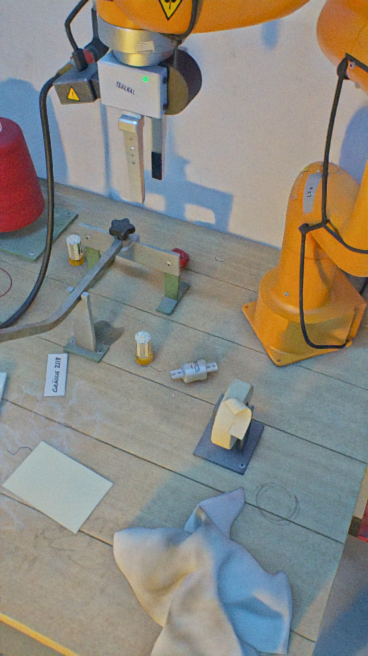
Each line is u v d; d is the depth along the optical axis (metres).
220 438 0.725
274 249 1.058
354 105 0.835
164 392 0.851
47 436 0.801
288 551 0.705
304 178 0.734
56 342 0.908
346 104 0.839
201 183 1.040
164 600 0.643
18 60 1.024
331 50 0.596
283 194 0.984
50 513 0.729
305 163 0.929
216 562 0.593
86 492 0.748
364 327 0.942
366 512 1.258
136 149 0.581
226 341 0.916
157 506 0.739
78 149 1.105
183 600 0.595
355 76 0.573
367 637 1.459
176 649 0.600
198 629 0.599
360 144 0.870
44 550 0.700
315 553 0.704
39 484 0.753
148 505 0.739
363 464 0.782
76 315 0.843
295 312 0.851
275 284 0.870
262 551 0.704
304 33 0.797
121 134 1.040
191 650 0.603
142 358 0.872
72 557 0.696
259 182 0.988
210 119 0.946
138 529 0.684
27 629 0.649
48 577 0.680
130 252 0.922
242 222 1.061
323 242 0.704
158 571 0.619
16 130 0.958
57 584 0.675
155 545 0.638
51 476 0.761
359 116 0.842
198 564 0.605
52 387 0.851
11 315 0.943
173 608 0.600
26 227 1.072
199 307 0.962
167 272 0.918
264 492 0.754
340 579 1.549
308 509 0.740
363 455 0.791
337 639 1.455
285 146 0.923
